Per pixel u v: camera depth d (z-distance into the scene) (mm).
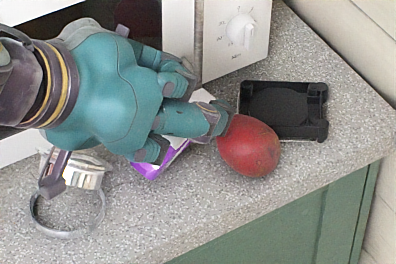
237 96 1364
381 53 1369
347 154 1298
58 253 1184
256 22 1337
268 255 1455
